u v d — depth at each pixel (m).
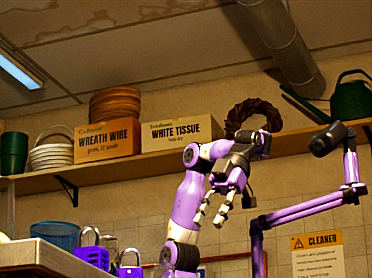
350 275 4.271
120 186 4.915
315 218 4.440
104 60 4.712
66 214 4.976
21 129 5.300
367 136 4.380
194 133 4.550
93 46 4.565
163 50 4.624
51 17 4.281
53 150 4.818
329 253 4.347
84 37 4.475
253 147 1.797
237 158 1.760
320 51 4.665
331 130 1.925
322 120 4.621
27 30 4.391
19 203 5.117
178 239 1.980
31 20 4.302
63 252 1.140
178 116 4.940
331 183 4.481
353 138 1.982
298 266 4.381
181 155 4.576
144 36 4.481
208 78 4.938
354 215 4.371
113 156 4.657
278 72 4.814
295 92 4.679
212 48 4.615
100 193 4.945
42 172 4.794
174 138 4.575
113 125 4.727
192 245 2.000
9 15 4.250
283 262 4.418
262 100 4.636
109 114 4.791
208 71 4.858
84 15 4.273
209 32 4.457
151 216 4.774
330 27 4.429
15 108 5.247
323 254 4.357
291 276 4.377
